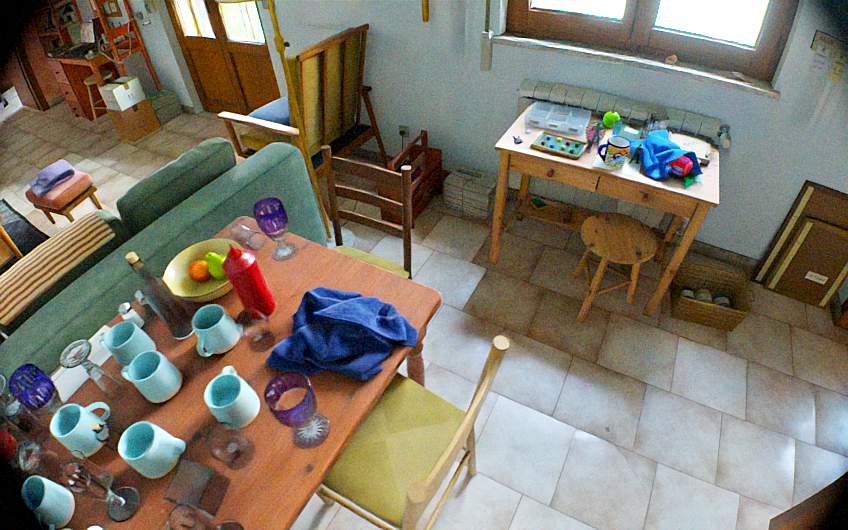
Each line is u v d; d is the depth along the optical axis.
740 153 1.821
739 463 1.435
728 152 1.848
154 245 1.245
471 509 1.392
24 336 0.981
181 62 3.485
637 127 1.843
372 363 0.943
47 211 2.495
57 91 4.413
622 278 2.143
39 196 2.340
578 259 2.253
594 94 1.942
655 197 1.570
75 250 1.144
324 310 1.000
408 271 1.606
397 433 1.149
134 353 0.937
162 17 3.173
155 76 3.690
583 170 1.618
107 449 0.819
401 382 1.262
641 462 1.475
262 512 0.741
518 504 1.398
